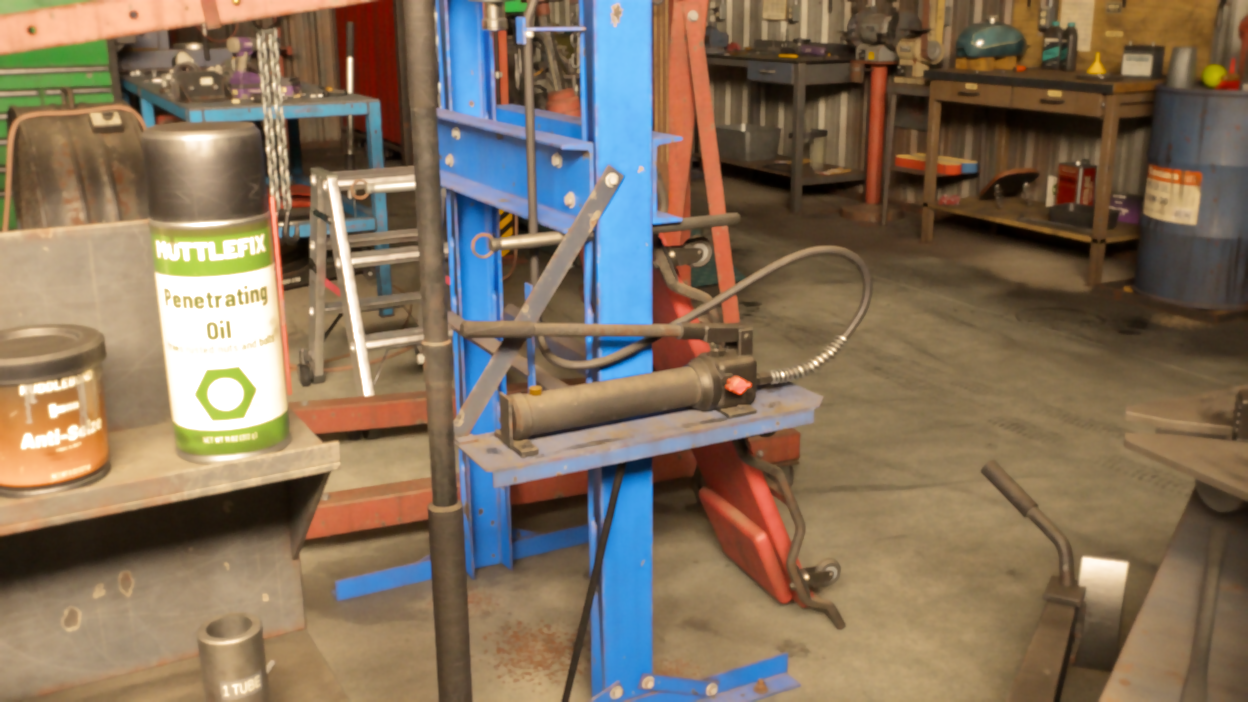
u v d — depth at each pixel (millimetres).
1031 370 4278
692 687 2269
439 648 1599
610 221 1956
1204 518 1628
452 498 1545
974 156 6839
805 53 7625
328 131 10703
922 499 3203
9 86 5947
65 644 778
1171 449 1454
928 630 2548
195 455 704
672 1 3036
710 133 3079
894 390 4077
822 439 3638
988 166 6756
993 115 6632
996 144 6650
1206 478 1381
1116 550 2903
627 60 1900
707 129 3076
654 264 2158
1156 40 5629
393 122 8950
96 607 782
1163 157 4975
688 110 3108
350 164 5708
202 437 699
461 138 2411
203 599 816
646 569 2165
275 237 703
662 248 2157
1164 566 1494
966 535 2990
